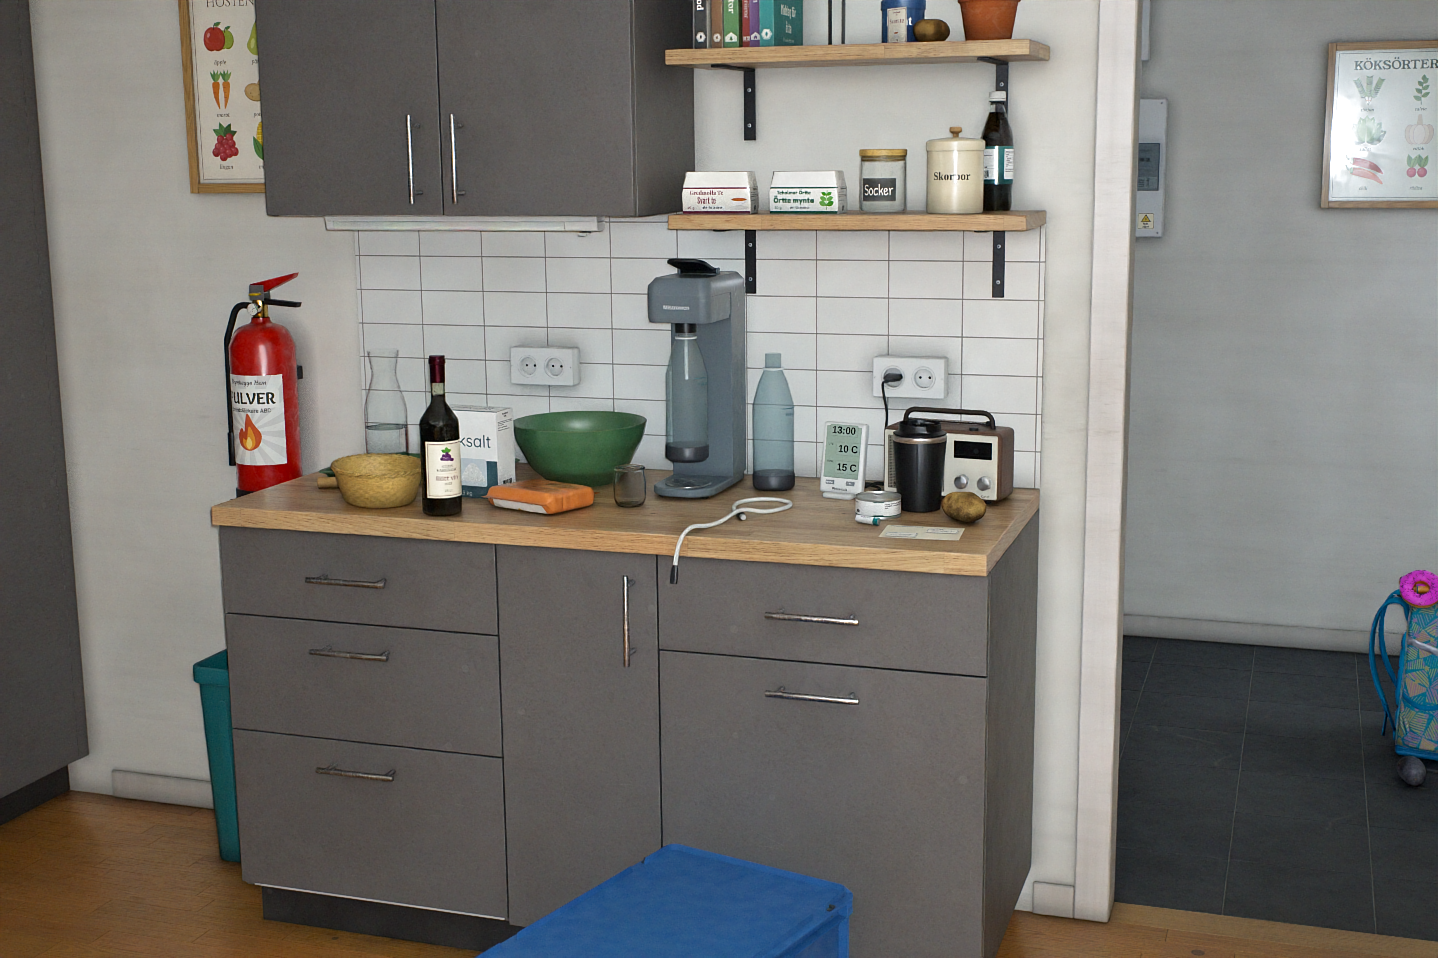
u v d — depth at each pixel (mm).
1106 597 3476
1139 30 3331
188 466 4136
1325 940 3508
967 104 3405
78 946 3545
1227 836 4040
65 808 4296
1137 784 4375
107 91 4025
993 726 3082
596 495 3475
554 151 3321
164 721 4290
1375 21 5153
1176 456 5559
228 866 3935
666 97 3425
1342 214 5275
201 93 3936
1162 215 5388
